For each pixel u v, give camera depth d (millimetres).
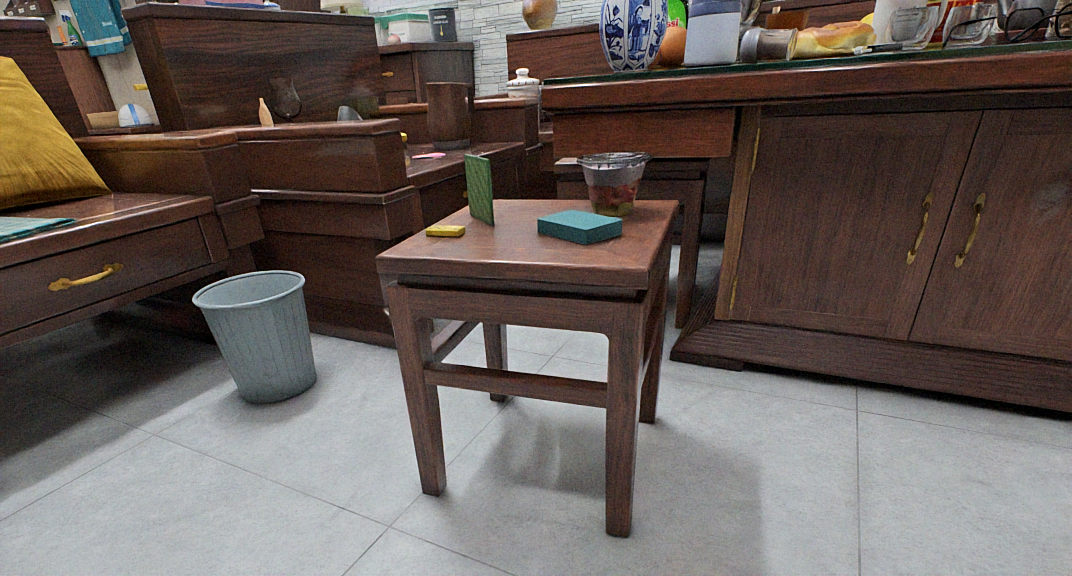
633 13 957
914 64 784
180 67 1337
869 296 1025
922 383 987
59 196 1252
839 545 724
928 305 986
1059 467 822
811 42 966
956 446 881
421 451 826
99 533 848
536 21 2268
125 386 1285
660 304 877
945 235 928
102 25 3673
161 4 1272
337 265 1352
